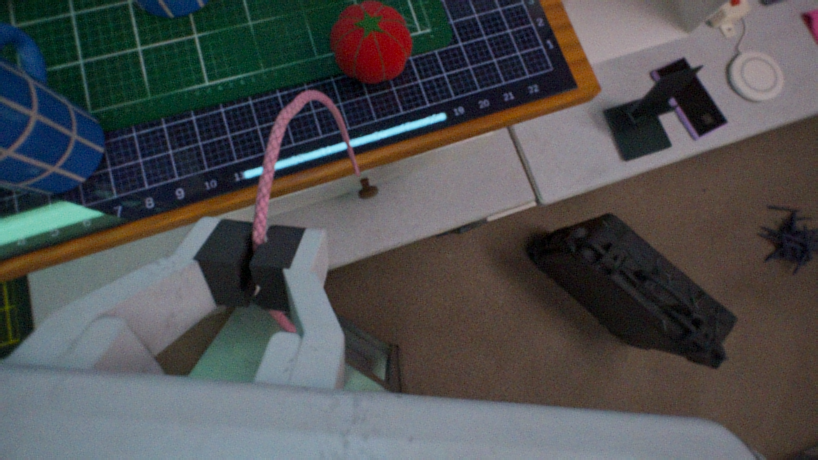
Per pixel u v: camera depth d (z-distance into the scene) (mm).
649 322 945
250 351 649
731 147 1409
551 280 1276
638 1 630
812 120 1450
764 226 1357
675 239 1329
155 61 300
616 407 1211
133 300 68
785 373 1262
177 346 1171
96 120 284
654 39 620
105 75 295
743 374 1253
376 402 51
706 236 1337
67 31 300
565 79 321
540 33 328
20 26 299
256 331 655
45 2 304
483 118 315
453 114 309
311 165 294
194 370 638
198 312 84
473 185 559
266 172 85
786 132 1434
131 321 69
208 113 297
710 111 595
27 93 221
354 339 1062
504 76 318
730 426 1220
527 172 575
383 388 650
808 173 1407
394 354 1016
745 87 604
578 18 618
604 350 1242
